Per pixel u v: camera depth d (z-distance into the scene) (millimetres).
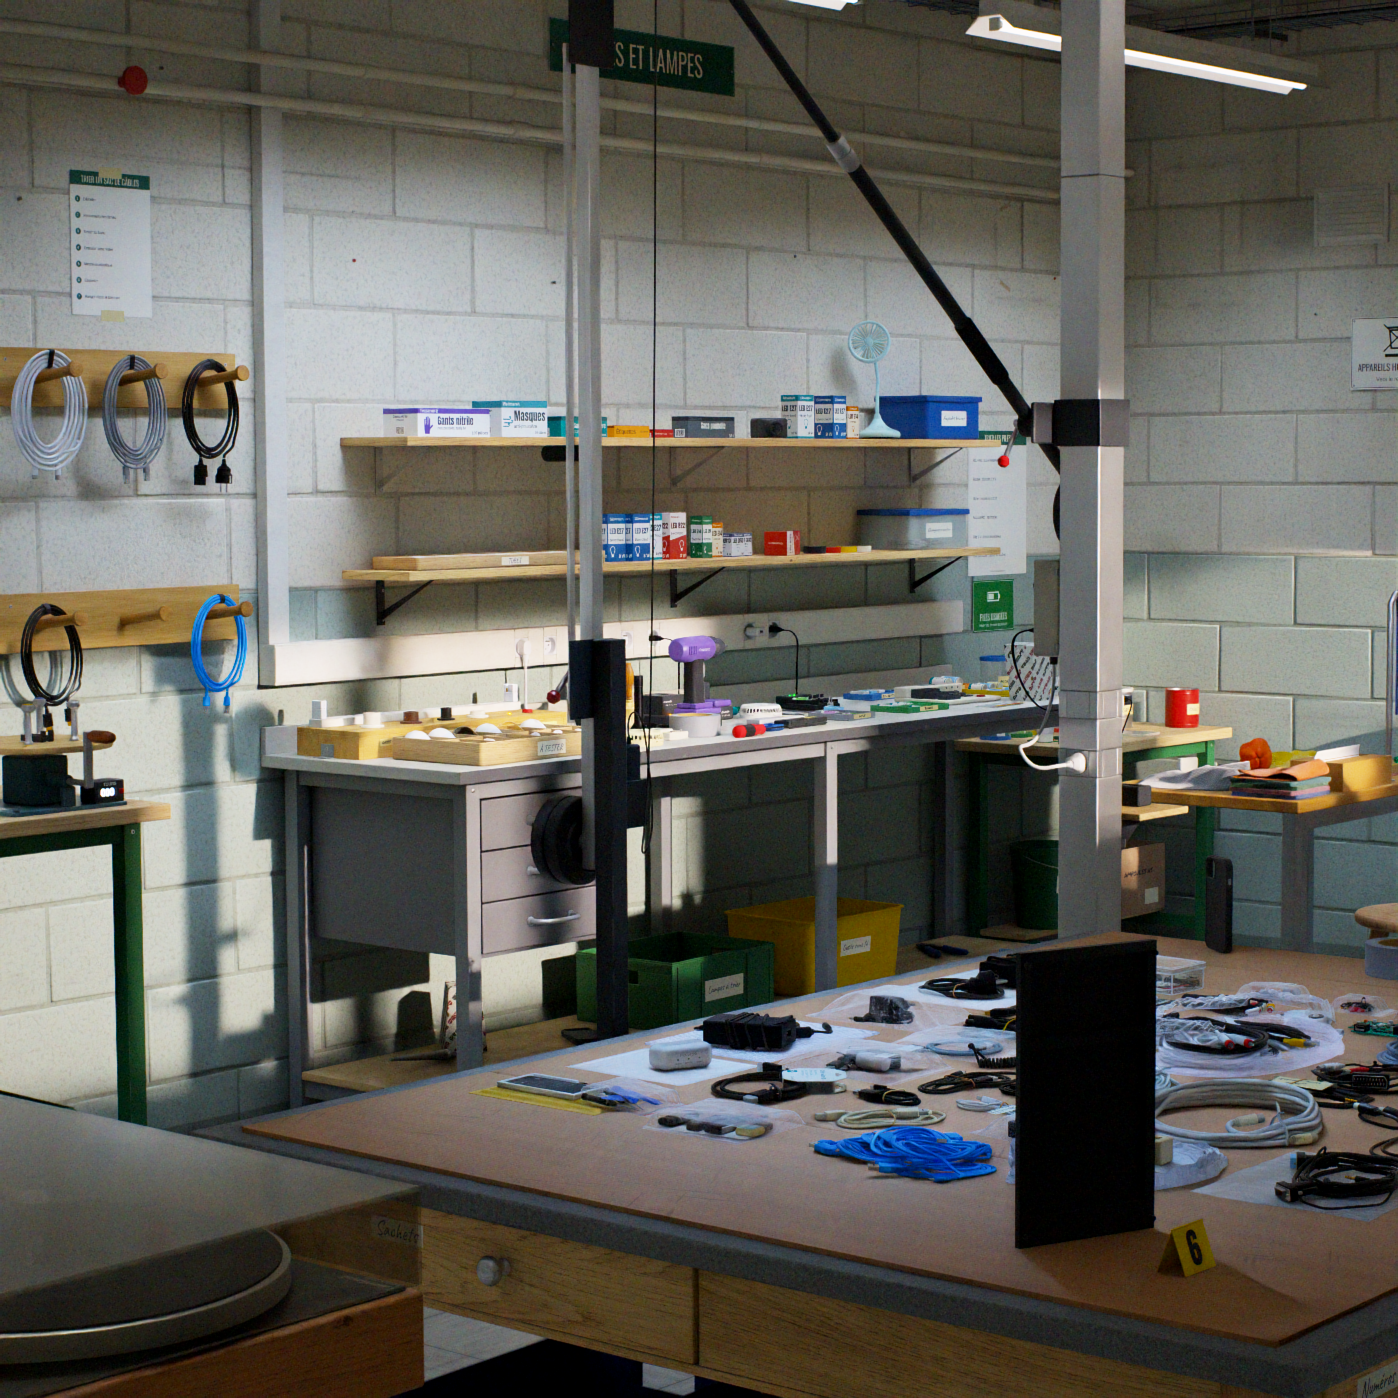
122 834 5596
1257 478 8893
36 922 6148
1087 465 5046
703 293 7670
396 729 6528
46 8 6055
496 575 6823
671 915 7596
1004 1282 2857
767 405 7891
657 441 7226
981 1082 3755
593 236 4307
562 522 7307
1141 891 8940
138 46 6174
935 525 8148
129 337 6260
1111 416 5042
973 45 8531
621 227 7419
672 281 7575
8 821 5355
